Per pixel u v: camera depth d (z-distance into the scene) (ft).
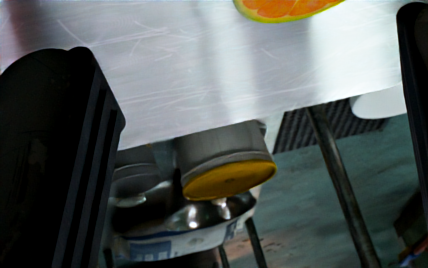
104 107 0.340
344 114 10.090
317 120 6.091
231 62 1.283
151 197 8.979
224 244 15.079
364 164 12.409
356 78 1.457
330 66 1.384
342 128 10.596
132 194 6.691
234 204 9.012
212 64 1.273
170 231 9.406
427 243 14.371
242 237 14.905
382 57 1.398
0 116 0.322
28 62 0.337
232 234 9.971
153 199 9.063
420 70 0.276
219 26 1.165
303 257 17.971
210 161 6.319
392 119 10.778
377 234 17.552
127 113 1.368
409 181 14.003
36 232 0.279
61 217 0.288
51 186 0.291
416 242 14.971
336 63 1.379
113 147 0.345
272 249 16.457
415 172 13.546
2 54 1.094
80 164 0.309
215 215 9.100
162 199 9.143
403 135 11.531
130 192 6.697
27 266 0.271
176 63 1.241
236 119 1.504
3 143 0.312
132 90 1.291
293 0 0.953
